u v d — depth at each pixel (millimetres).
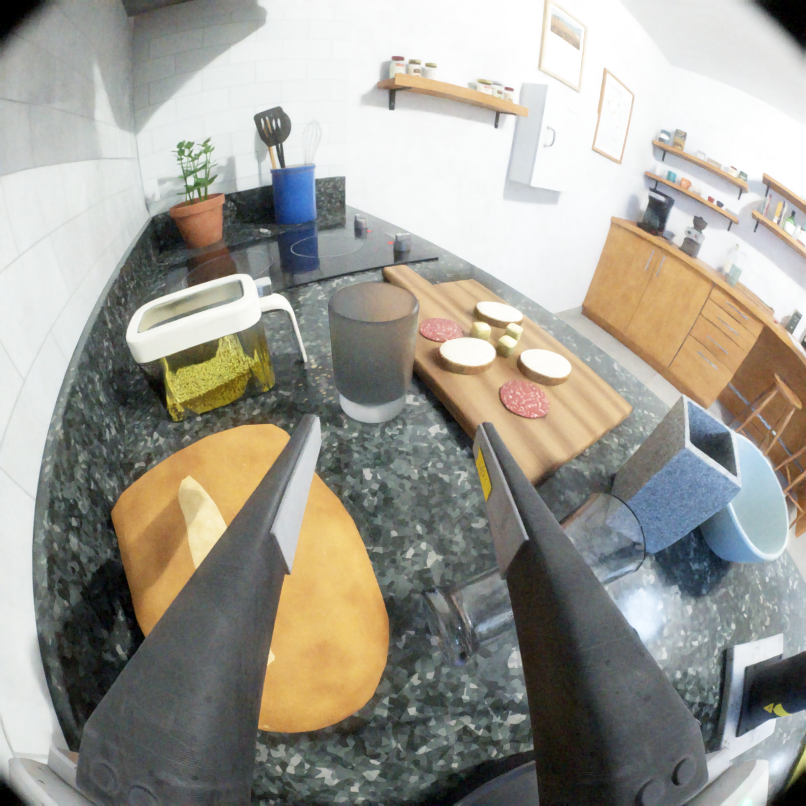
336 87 623
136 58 248
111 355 270
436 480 259
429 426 298
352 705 121
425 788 98
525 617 51
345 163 835
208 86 445
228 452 166
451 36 583
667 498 174
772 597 142
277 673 105
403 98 740
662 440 185
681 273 1493
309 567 133
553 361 333
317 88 602
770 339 1256
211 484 150
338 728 128
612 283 2026
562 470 270
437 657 165
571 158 1071
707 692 105
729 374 1395
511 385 314
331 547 144
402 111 777
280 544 57
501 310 400
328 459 266
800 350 810
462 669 159
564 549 52
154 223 633
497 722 132
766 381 1374
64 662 57
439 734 128
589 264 2020
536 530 57
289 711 102
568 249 1764
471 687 150
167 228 667
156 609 105
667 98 1043
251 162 686
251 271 512
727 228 1277
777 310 1132
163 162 537
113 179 317
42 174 106
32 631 53
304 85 578
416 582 201
